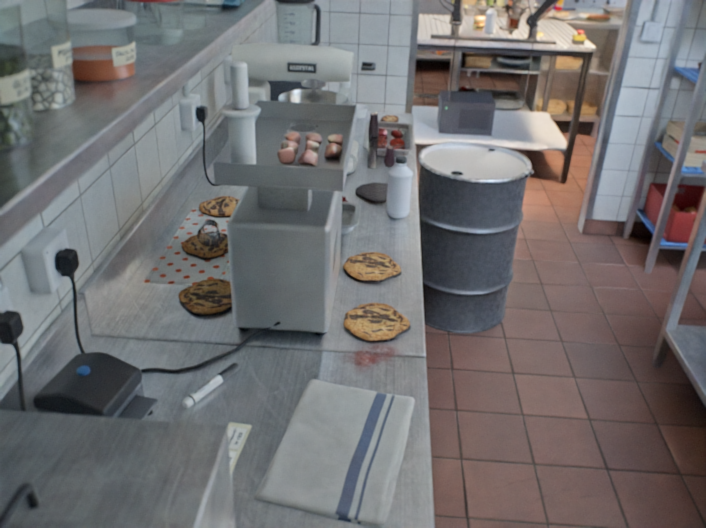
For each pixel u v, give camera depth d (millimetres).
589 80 5498
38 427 751
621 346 2941
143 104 859
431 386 2659
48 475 691
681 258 3687
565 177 4562
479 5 5188
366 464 1078
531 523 2097
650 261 3486
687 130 3140
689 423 2520
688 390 2692
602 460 2340
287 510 998
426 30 4446
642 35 3328
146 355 1314
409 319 1456
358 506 1002
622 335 3016
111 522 643
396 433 1139
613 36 5173
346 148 1427
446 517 2104
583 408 2575
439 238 2811
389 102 3611
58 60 780
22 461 707
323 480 1046
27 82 674
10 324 973
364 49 3483
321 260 1283
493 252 2809
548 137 4723
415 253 1723
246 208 1311
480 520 2098
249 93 2105
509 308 3187
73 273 1168
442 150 2968
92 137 721
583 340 2972
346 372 1289
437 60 7819
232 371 1259
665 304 3261
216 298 1483
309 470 1063
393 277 1607
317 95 2264
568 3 6706
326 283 1310
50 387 1074
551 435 2440
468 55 5334
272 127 1535
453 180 2662
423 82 6920
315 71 2056
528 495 2192
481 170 2769
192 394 1193
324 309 1339
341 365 1307
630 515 2134
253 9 1505
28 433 742
